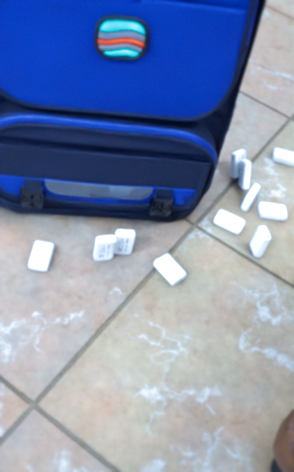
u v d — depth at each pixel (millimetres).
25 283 693
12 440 571
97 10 550
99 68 599
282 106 1023
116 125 664
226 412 627
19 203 742
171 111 654
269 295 742
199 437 604
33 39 571
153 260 748
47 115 651
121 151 694
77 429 589
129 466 573
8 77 606
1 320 656
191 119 664
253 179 883
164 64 600
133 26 559
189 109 654
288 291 751
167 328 685
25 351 636
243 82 1053
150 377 640
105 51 579
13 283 691
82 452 574
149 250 758
